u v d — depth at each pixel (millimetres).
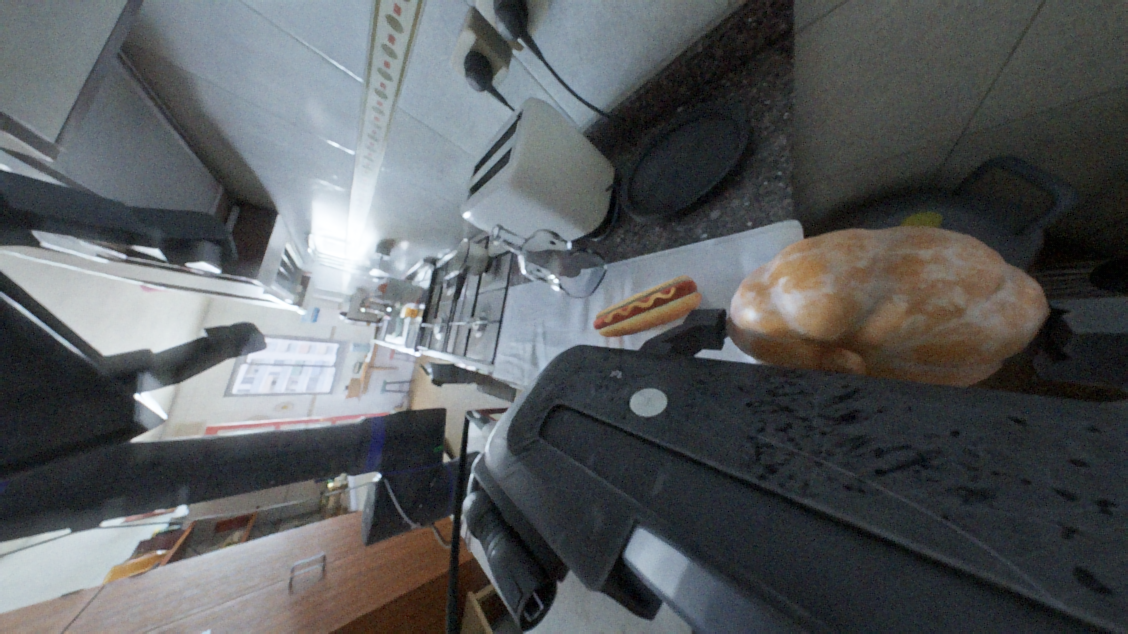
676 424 64
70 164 393
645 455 63
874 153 455
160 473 389
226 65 427
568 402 90
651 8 301
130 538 1763
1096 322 52
